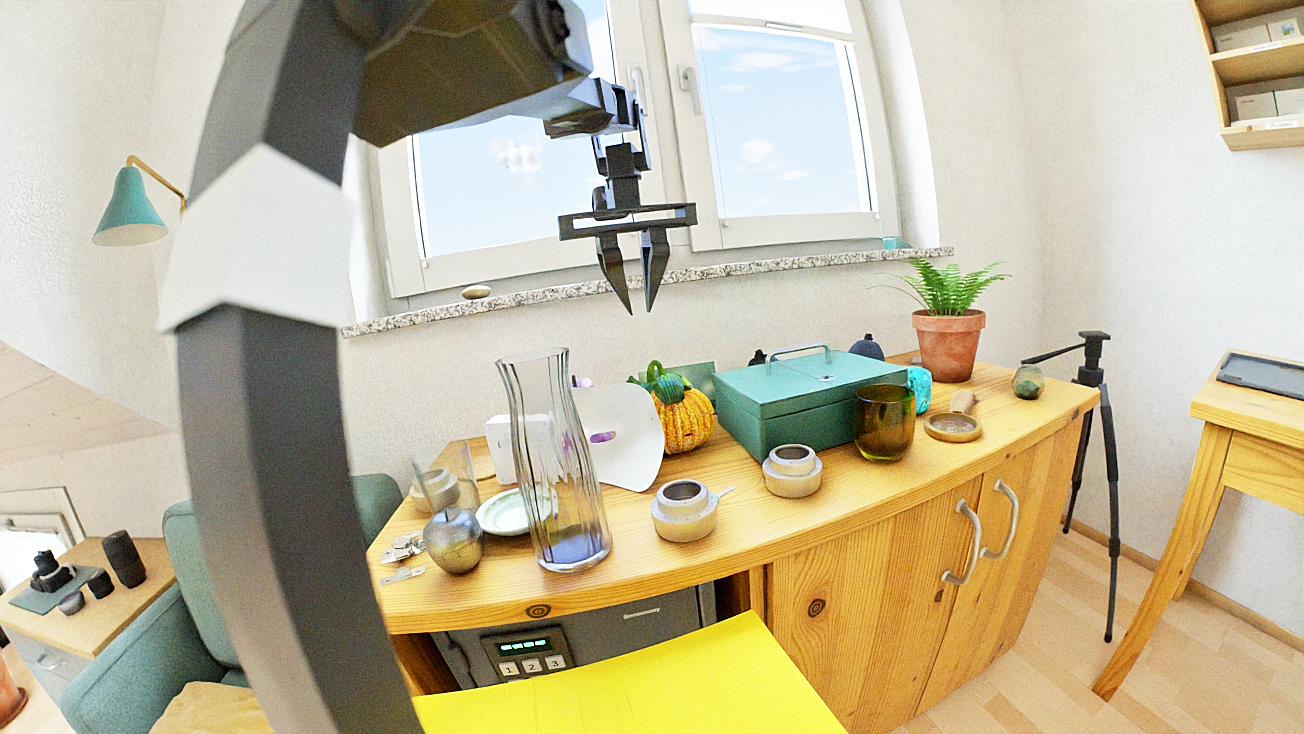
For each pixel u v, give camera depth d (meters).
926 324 0.667
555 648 0.406
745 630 0.314
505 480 0.530
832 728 0.206
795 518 0.380
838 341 0.887
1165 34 0.405
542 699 0.259
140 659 0.245
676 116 0.831
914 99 0.858
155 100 0.422
